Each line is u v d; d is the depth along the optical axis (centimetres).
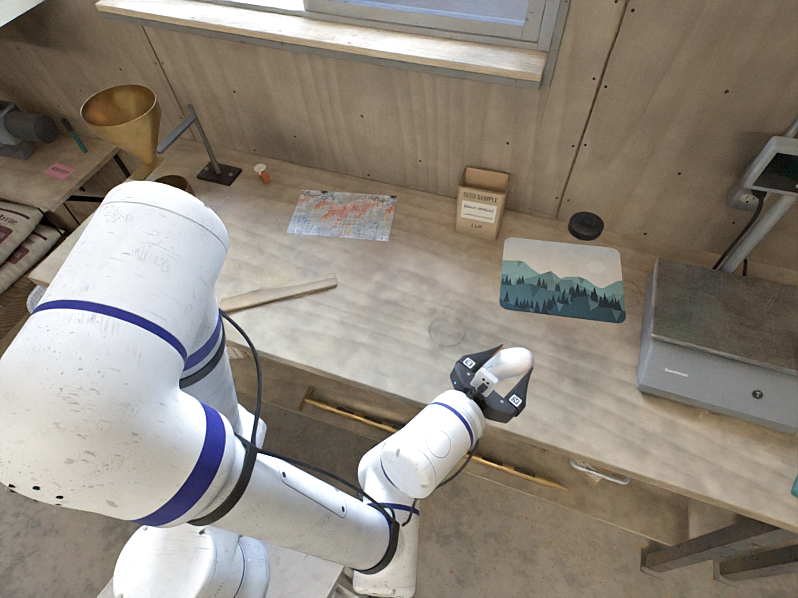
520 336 114.3
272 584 100.0
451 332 115.7
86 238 40.6
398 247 132.1
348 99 128.2
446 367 110.3
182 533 79.9
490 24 107.8
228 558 84.1
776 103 94.8
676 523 152.0
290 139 147.4
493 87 111.6
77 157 176.3
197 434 40.8
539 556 167.4
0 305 226.8
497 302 120.2
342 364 111.9
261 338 116.9
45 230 242.3
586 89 104.7
